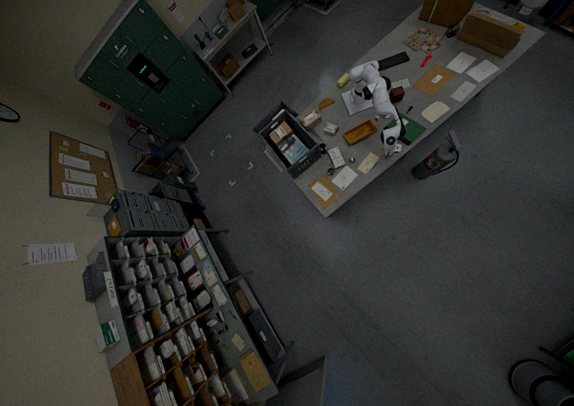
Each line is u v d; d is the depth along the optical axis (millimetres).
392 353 1853
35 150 1721
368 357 1924
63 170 1842
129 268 1473
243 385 1610
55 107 2305
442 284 1815
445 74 1494
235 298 2266
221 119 3515
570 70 1677
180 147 3818
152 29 2168
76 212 1696
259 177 2916
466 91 1411
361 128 1675
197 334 1591
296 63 3104
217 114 3589
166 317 1538
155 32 2209
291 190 2664
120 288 1343
